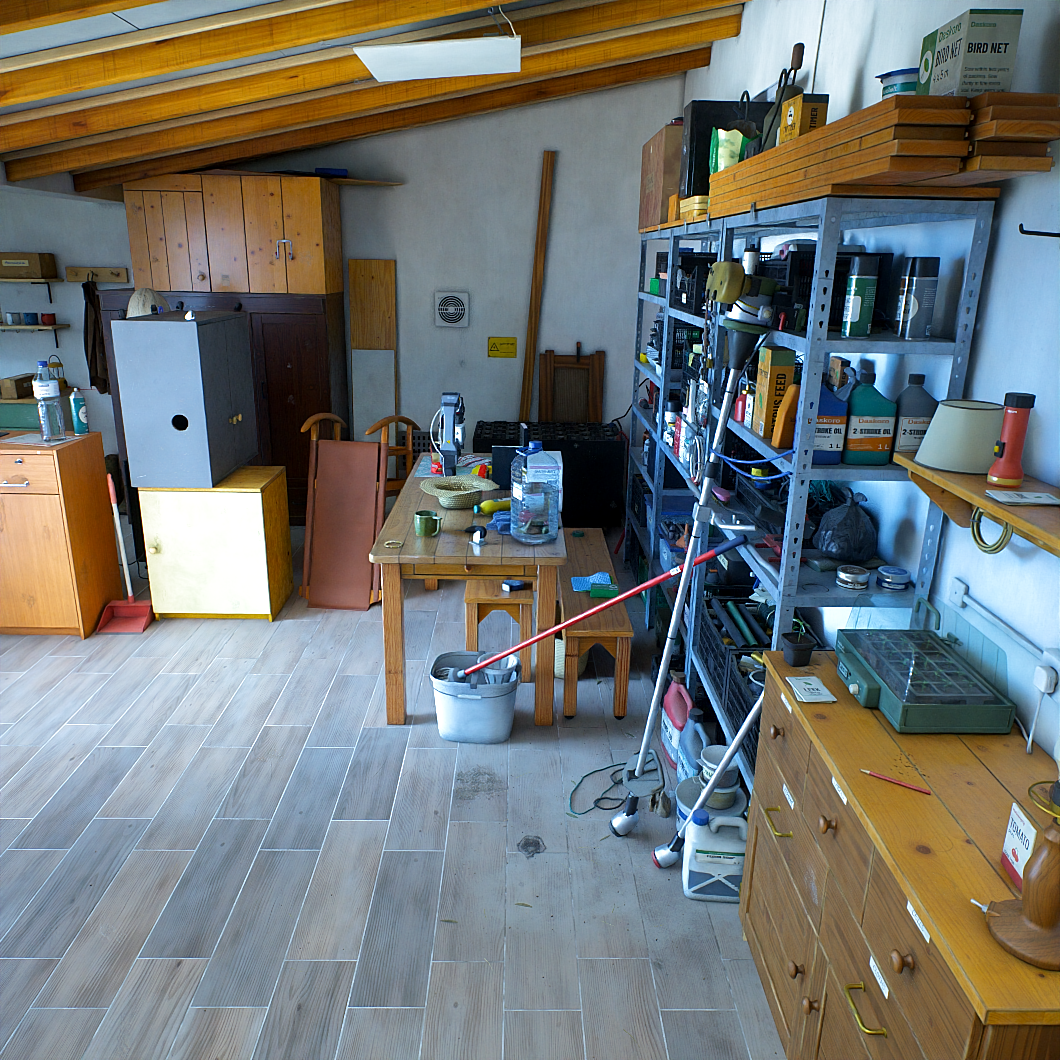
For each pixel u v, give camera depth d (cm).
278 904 250.4
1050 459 174.4
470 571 325.9
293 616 449.4
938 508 214.0
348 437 630.3
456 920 245.7
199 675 384.8
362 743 333.8
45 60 296.3
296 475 584.8
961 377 204.2
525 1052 205.3
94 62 300.1
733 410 291.5
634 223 595.5
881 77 192.9
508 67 361.7
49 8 233.3
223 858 268.9
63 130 370.3
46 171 439.9
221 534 424.8
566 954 234.5
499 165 582.8
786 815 198.1
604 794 305.0
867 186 187.7
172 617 444.1
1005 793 159.9
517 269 603.3
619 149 581.1
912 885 135.7
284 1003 217.4
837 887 166.7
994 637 193.9
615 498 584.3
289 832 281.6
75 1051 203.2
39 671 385.5
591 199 590.3
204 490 417.8
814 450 213.6
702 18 420.7
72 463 403.7
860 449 213.6
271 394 568.0
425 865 267.6
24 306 605.2
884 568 229.0
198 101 367.8
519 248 599.1
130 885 256.7
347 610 458.3
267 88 366.8
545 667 340.5
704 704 363.7
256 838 278.4
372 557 315.6
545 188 583.9
